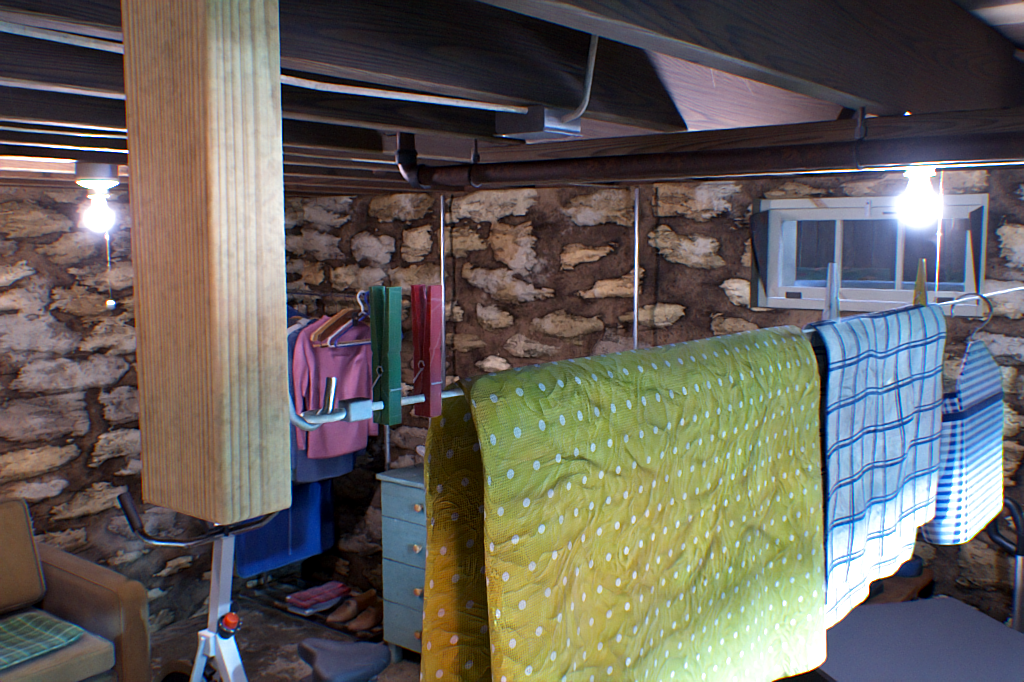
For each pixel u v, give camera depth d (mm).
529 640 584
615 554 671
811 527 925
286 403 434
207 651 2906
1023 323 3048
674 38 1055
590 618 654
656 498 712
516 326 4305
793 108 2344
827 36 1390
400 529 4111
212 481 414
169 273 421
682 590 758
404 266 4711
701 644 790
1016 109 1556
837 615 1146
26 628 3502
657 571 721
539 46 1552
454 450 608
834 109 2550
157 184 421
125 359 4401
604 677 669
